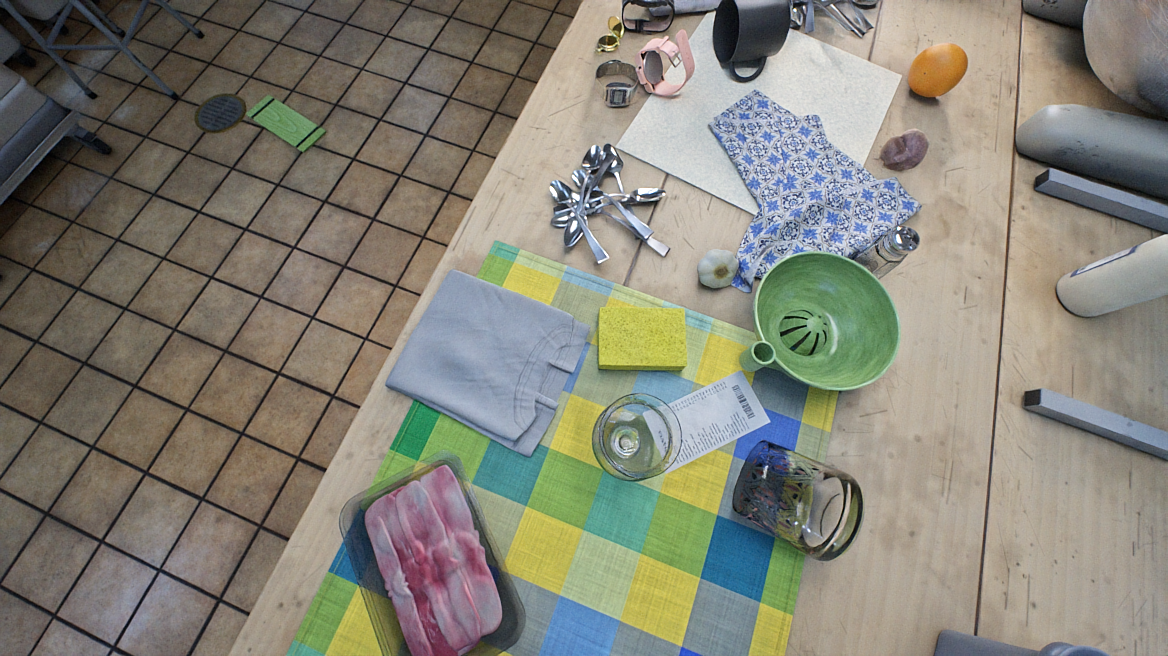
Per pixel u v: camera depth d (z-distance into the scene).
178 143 1.630
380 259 1.496
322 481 0.471
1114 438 0.495
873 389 0.516
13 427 1.294
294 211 1.548
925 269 0.568
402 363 0.497
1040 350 0.536
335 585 0.438
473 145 1.654
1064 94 0.671
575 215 0.553
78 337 1.386
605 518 0.464
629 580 0.446
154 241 1.499
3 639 1.124
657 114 0.634
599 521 0.463
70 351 1.371
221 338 1.396
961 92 0.666
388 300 1.453
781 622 0.437
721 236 0.576
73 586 1.170
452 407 0.481
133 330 1.398
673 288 0.551
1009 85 0.674
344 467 0.476
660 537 0.459
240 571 1.191
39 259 1.469
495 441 0.486
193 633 1.142
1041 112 0.605
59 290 1.435
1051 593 0.451
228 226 1.523
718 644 0.430
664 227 0.579
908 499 0.478
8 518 1.216
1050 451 0.498
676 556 0.454
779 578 0.449
